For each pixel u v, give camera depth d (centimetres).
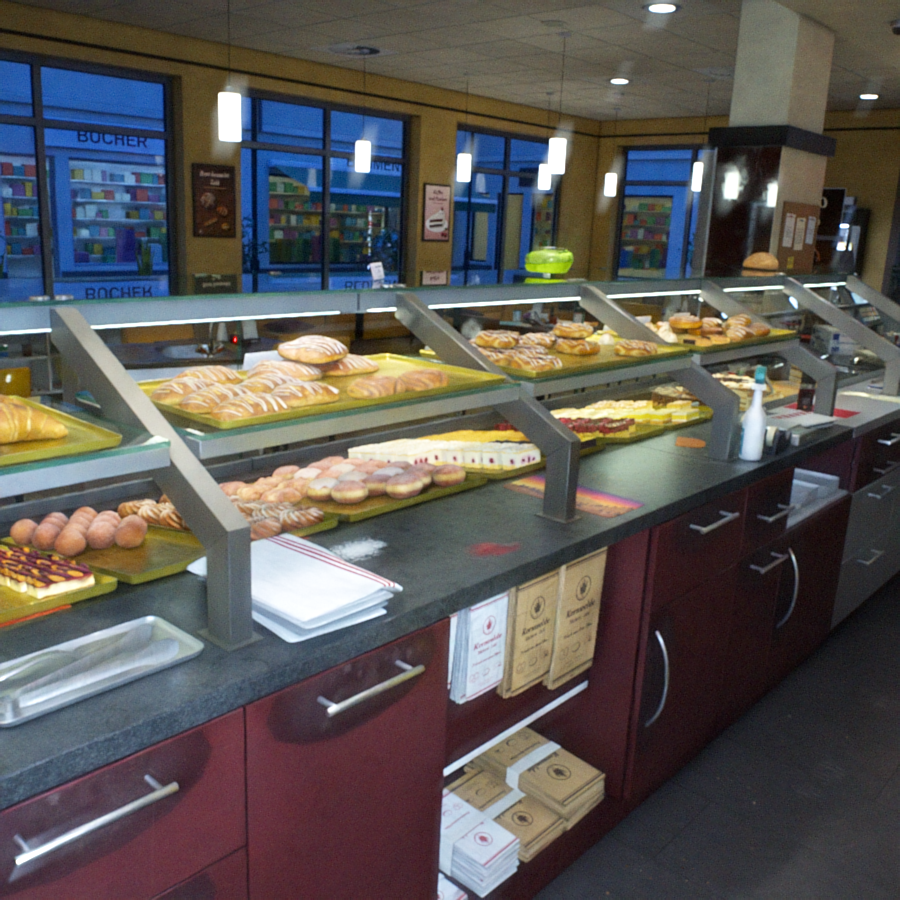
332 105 904.1
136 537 178.6
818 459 319.9
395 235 1270.4
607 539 187.5
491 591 159.6
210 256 816.1
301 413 148.3
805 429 277.0
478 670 179.5
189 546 176.8
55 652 120.7
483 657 179.8
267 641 131.3
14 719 106.1
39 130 696.8
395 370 197.3
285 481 223.4
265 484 226.2
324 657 131.1
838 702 302.1
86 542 182.7
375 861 149.9
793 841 231.1
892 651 341.5
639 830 233.3
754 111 561.9
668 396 374.5
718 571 235.9
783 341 297.8
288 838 132.9
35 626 132.4
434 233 1025.6
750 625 262.5
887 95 895.8
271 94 848.1
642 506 203.5
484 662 180.5
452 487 210.0
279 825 130.9
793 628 293.8
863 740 279.5
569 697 218.8
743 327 281.6
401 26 685.1
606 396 377.0
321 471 235.9
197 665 123.3
